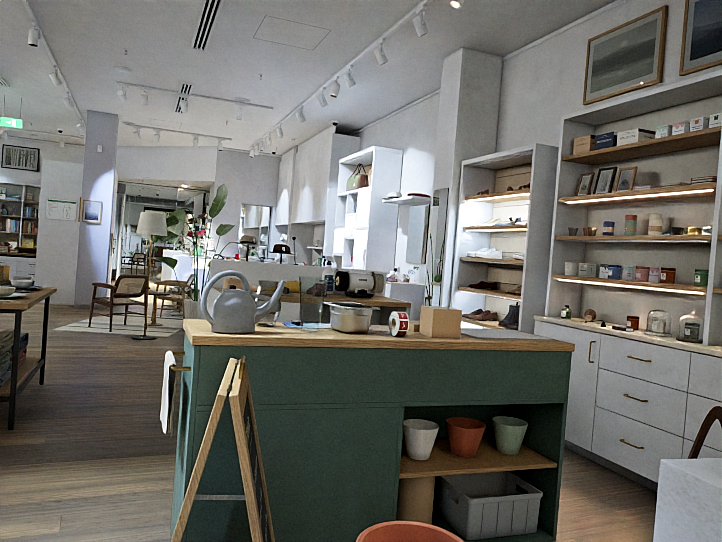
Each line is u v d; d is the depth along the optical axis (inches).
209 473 73.86
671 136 132.13
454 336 88.71
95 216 369.63
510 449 96.07
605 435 139.59
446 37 203.60
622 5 163.94
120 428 142.86
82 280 369.38
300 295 141.74
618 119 161.60
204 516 73.88
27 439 130.39
